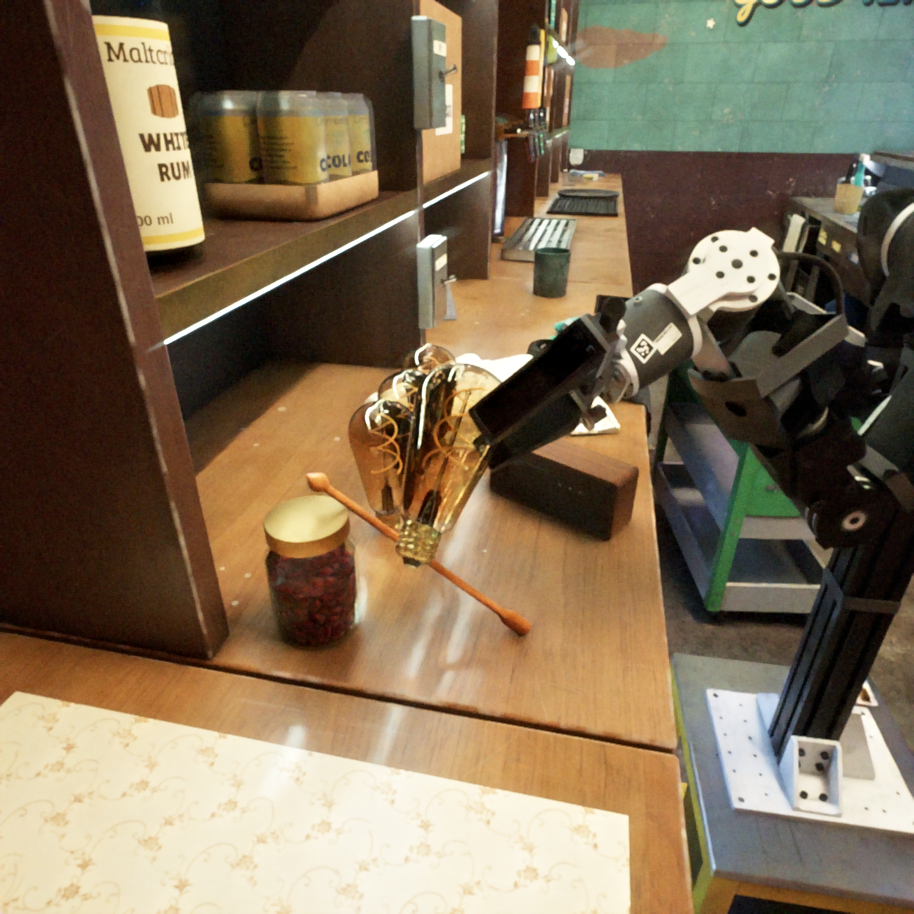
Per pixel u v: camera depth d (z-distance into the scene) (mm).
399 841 373
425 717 450
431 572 590
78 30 310
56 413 407
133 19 388
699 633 1801
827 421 478
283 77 872
